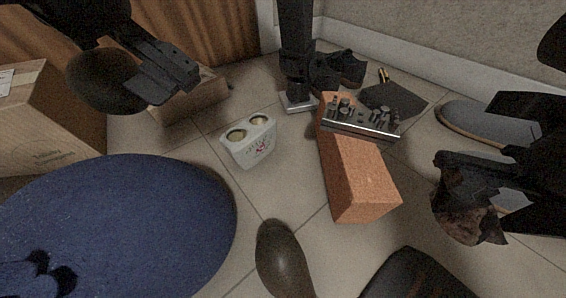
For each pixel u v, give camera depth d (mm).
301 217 282
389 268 238
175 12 451
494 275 238
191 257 164
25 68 298
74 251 120
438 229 275
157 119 384
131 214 139
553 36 130
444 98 520
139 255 135
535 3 376
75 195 136
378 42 644
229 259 242
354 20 681
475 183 140
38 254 117
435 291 222
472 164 154
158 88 148
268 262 186
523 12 393
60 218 126
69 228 124
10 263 101
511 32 418
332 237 264
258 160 343
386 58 650
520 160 144
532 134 341
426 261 244
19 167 279
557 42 128
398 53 612
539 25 385
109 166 162
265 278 186
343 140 261
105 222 131
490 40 448
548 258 253
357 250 253
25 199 136
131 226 136
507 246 262
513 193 270
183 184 179
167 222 150
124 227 133
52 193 136
